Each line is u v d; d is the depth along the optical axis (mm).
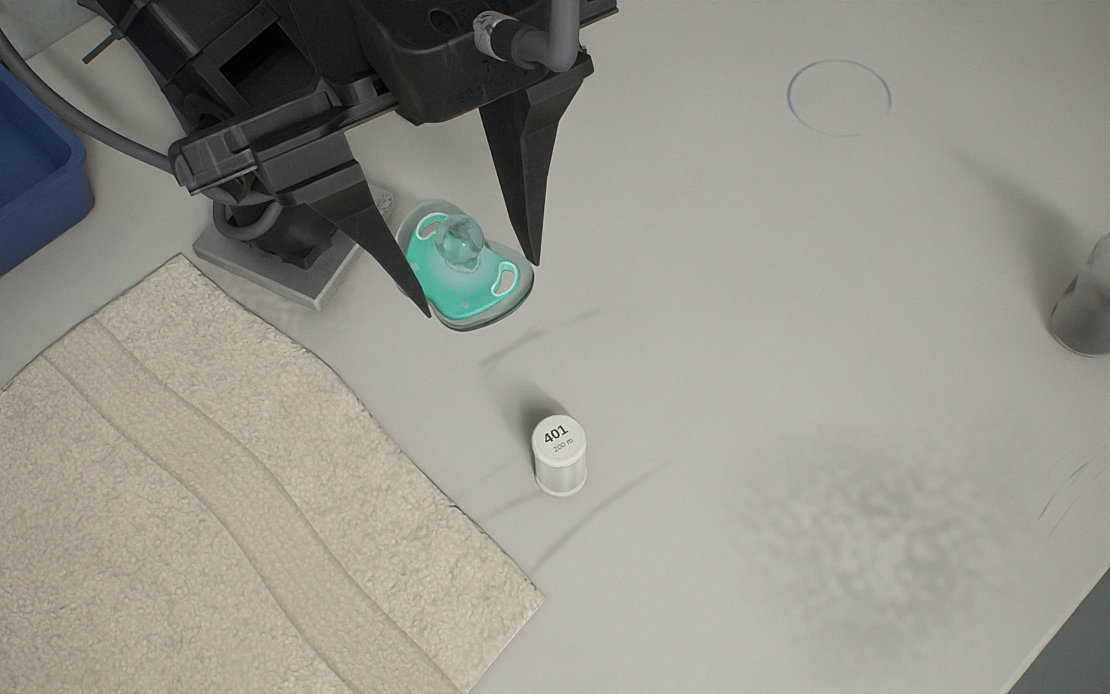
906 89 694
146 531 564
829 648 528
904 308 617
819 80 700
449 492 573
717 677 523
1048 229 639
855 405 589
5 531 566
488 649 529
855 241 640
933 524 556
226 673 527
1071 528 553
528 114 396
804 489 567
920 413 586
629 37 724
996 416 583
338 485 572
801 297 623
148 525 565
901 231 642
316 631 536
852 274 629
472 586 544
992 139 672
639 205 659
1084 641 1399
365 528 560
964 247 636
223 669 528
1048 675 1381
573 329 619
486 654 528
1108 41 707
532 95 389
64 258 654
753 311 620
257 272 630
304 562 553
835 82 699
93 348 618
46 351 618
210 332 621
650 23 730
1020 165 662
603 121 691
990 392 590
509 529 562
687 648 530
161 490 574
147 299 633
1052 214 644
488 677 527
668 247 643
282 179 370
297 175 372
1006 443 576
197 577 551
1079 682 1375
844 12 728
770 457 577
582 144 683
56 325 632
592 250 644
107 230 663
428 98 306
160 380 606
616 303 626
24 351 624
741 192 660
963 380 594
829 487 567
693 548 554
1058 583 539
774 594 541
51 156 676
